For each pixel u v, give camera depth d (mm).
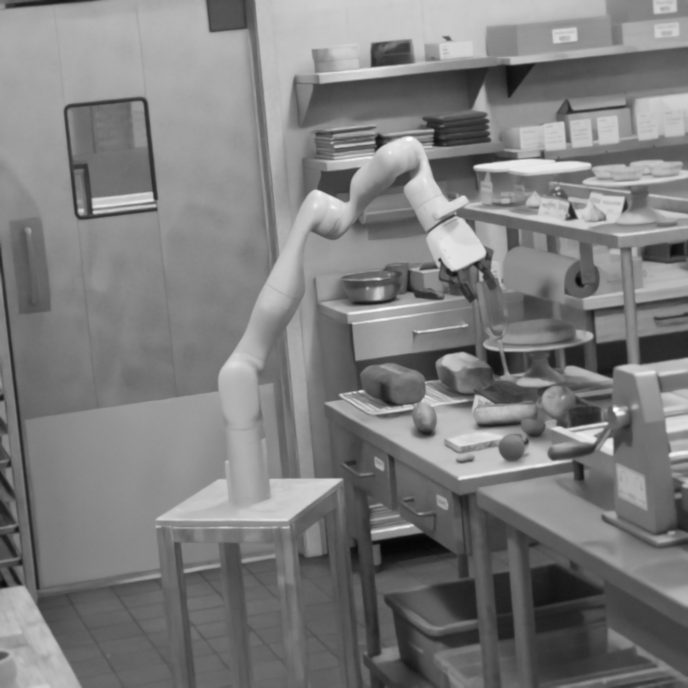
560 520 3700
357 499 5044
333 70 6616
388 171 4226
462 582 5101
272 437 6998
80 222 6735
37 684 3004
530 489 3958
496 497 3919
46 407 6767
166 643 6167
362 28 6870
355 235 6939
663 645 3410
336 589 4710
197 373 6901
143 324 6831
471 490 4125
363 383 4973
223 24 6789
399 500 4444
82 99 6695
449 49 6738
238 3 6796
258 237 6911
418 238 7004
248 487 4540
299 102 6798
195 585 6786
